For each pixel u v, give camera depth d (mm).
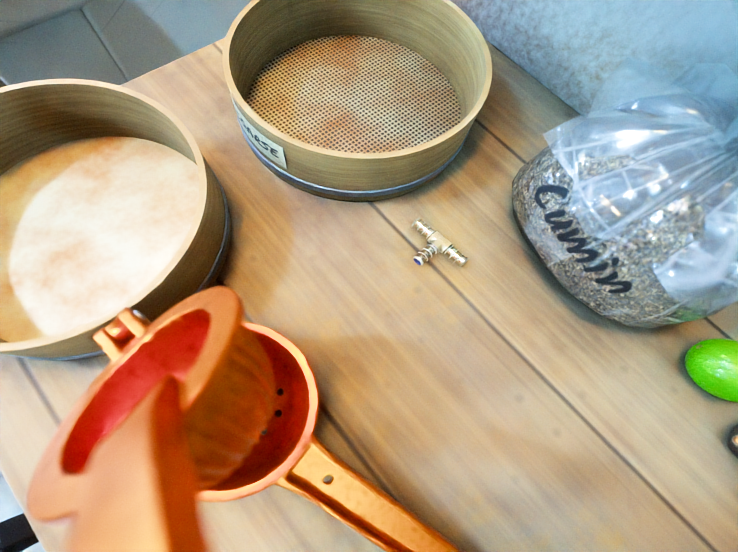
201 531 54
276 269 255
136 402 154
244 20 260
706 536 215
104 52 445
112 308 236
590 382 241
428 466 220
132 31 445
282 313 245
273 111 294
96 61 448
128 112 251
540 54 308
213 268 237
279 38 303
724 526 218
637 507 218
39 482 114
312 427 179
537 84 324
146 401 92
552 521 214
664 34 239
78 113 254
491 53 334
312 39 322
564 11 275
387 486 215
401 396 232
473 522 211
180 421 88
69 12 393
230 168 280
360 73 312
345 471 180
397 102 304
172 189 267
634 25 248
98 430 138
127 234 253
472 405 232
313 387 185
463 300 255
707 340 234
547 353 246
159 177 269
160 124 248
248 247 259
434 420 228
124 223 256
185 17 469
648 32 245
